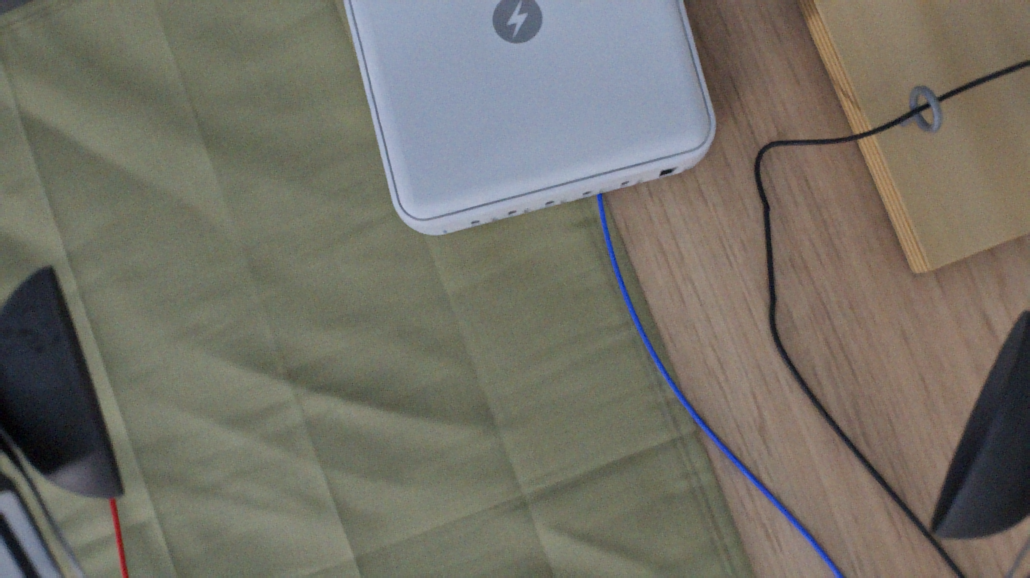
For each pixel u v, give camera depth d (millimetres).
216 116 277
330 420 269
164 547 271
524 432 264
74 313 278
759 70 265
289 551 268
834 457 257
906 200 245
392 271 270
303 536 268
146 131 279
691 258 263
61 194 280
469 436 265
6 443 121
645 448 261
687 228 264
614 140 235
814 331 259
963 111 245
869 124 247
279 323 272
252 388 271
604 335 263
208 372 273
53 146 281
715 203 264
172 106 278
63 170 280
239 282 274
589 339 264
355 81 274
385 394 268
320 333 271
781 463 258
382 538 266
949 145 245
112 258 277
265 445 270
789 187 262
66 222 279
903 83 247
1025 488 117
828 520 256
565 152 236
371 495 267
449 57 240
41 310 120
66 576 273
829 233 260
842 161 261
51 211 280
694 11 267
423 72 240
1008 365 145
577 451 262
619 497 260
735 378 260
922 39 247
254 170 275
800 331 260
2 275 280
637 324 262
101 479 124
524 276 266
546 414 264
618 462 261
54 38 283
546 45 238
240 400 272
